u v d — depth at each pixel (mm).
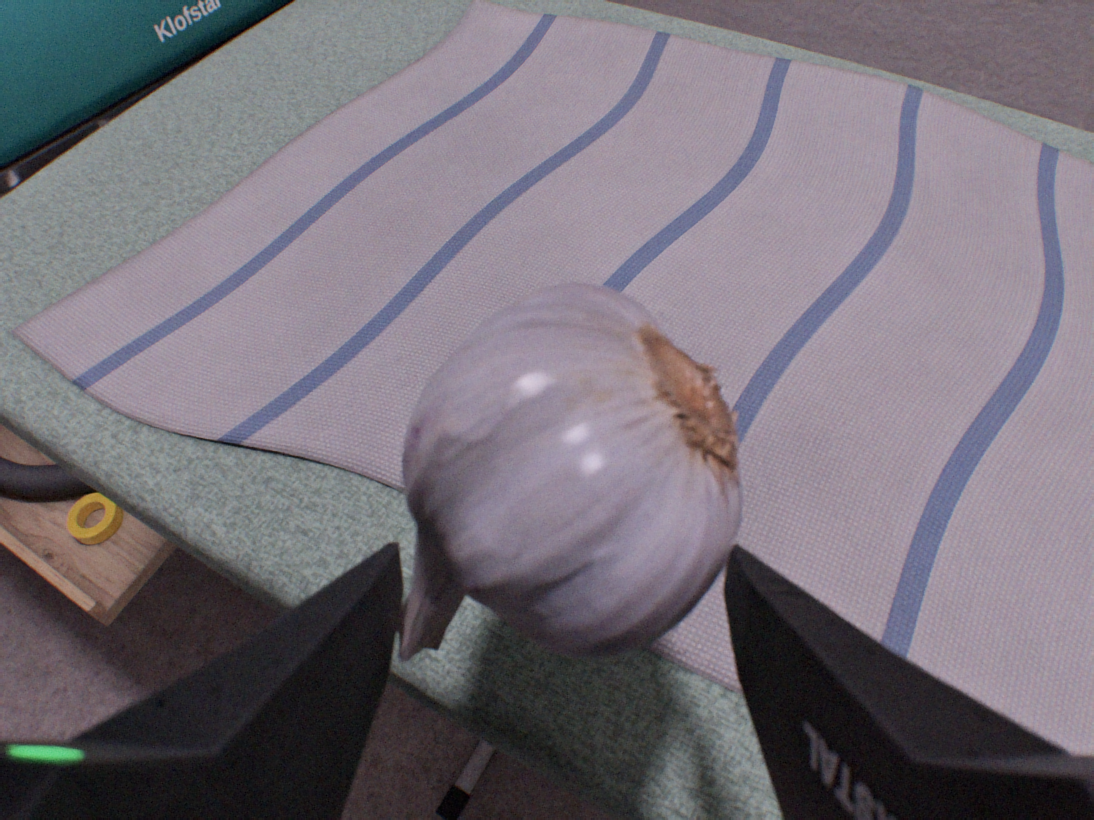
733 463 102
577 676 171
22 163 321
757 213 267
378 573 111
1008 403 214
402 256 258
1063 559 183
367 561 115
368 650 106
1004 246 255
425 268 254
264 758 78
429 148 296
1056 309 235
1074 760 59
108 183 292
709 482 93
